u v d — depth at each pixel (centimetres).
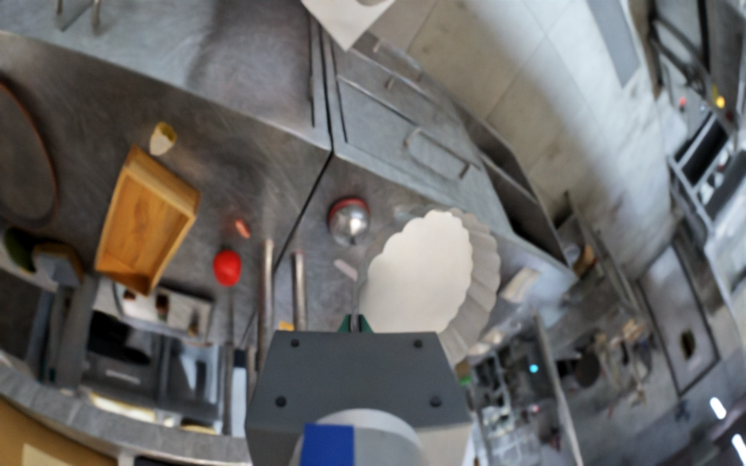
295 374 17.3
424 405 15.3
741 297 133.6
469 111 132.6
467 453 336.0
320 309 84.0
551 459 417.1
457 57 133.0
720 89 64.5
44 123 32.5
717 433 156.9
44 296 108.5
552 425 469.2
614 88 150.9
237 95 44.5
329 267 72.2
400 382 17.0
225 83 45.2
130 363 191.5
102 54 31.5
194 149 45.5
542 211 129.7
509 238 79.4
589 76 144.4
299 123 50.0
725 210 137.6
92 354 126.4
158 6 45.4
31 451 21.4
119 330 175.9
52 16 27.8
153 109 39.0
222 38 51.5
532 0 114.9
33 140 32.9
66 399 25.4
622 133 178.9
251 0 68.0
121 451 32.1
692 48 81.0
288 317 84.3
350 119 61.5
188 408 150.8
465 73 139.1
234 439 38.6
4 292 86.0
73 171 40.6
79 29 30.8
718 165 152.2
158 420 152.4
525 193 124.1
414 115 84.6
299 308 59.4
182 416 145.7
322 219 61.4
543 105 156.4
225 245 61.4
